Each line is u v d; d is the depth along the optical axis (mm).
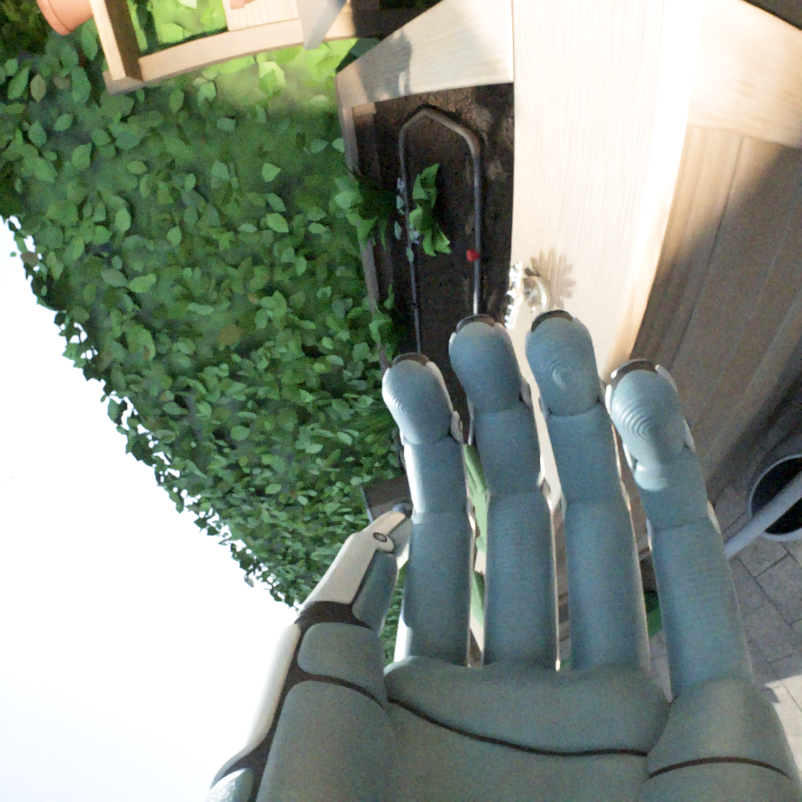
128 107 568
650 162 115
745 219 198
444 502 93
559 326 62
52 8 283
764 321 302
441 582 81
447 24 198
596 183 148
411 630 76
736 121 133
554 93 146
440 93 375
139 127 602
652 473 59
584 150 146
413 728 50
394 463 1531
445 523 91
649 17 83
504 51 163
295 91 681
